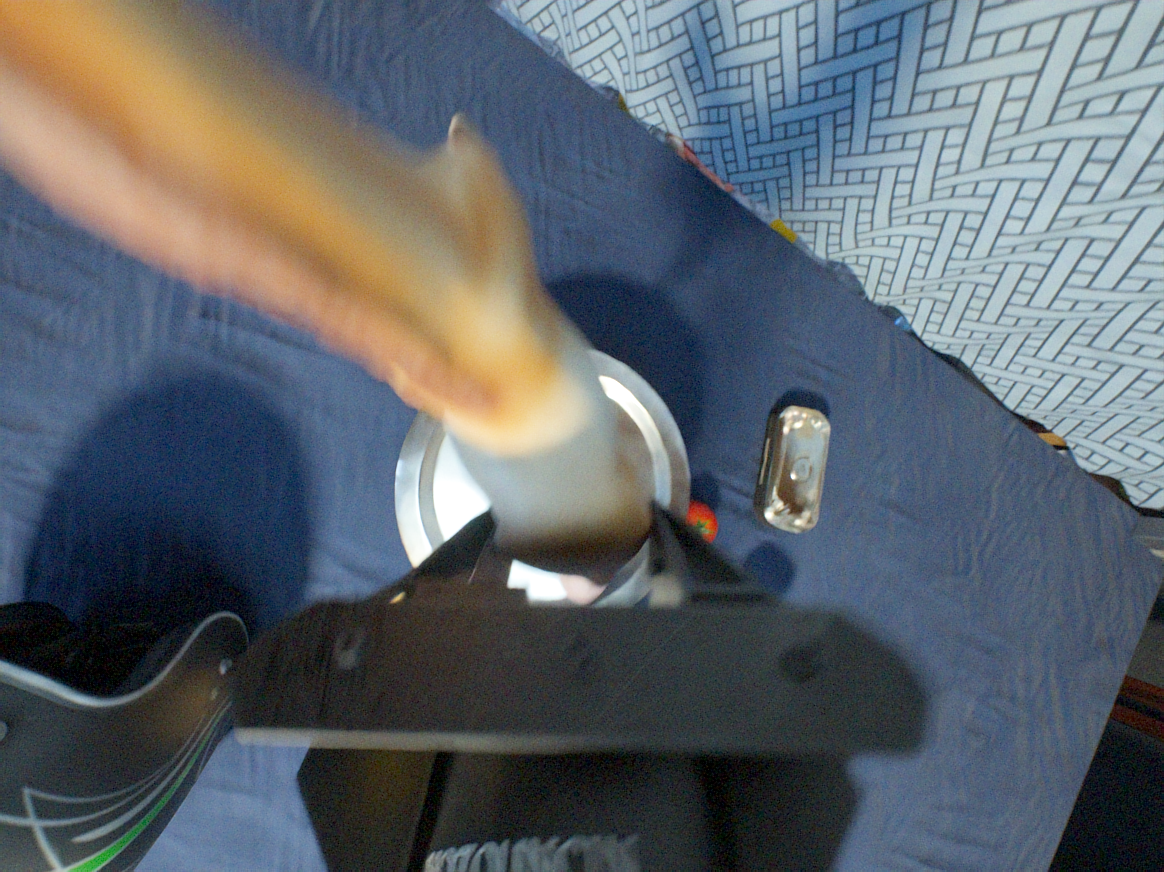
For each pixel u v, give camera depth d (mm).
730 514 472
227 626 359
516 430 81
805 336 509
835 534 487
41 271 401
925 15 298
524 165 482
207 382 411
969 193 380
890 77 340
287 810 383
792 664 58
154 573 388
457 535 116
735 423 484
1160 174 288
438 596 71
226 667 341
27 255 401
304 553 407
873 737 50
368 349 53
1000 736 489
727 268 504
